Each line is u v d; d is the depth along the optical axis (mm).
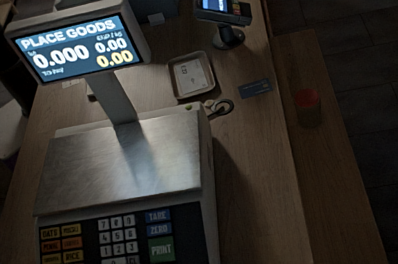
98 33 963
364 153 2193
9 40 972
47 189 1080
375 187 2067
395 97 2360
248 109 1277
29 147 1393
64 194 1058
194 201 985
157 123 1131
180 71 1439
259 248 1009
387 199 2017
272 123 1225
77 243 1009
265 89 1309
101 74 1059
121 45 987
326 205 1277
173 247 965
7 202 1273
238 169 1156
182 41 1544
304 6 3010
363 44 2658
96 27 952
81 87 1517
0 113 2598
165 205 996
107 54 1004
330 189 1305
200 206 980
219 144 1222
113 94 1106
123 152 1097
